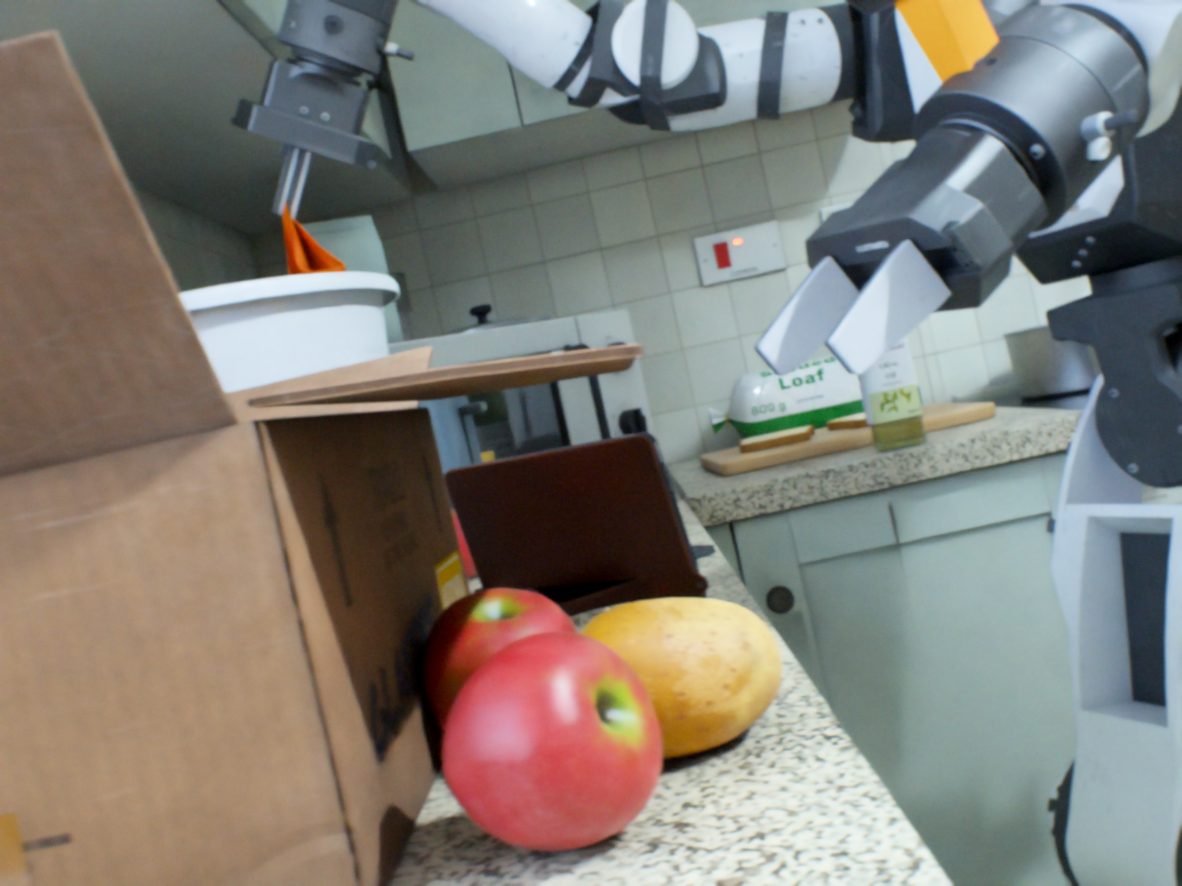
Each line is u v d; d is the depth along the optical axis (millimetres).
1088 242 883
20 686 352
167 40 1060
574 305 1976
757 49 1032
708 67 1002
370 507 470
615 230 1970
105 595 350
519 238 1976
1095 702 926
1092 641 929
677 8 981
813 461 1477
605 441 704
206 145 1417
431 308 1985
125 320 324
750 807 373
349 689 382
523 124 1680
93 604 350
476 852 386
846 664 1391
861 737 1392
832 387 1808
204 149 1432
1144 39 548
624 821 355
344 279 872
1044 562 1379
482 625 474
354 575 421
